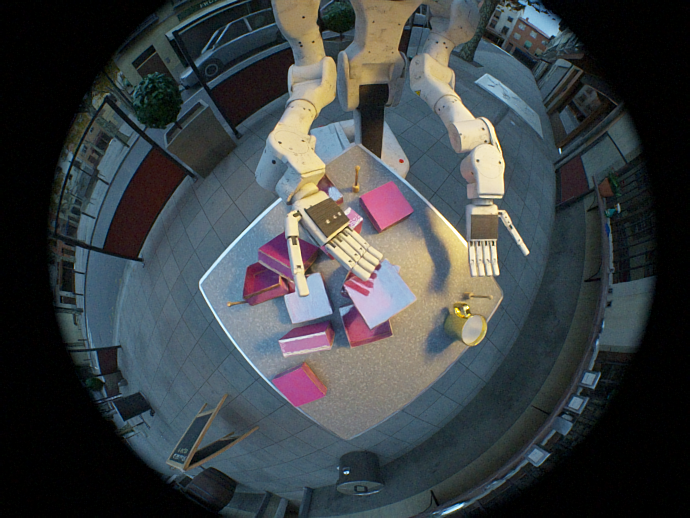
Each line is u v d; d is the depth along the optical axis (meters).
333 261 0.435
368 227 0.455
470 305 0.411
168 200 1.278
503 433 0.358
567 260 0.859
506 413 0.498
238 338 0.383
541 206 1.319
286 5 0.095
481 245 0.337
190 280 1.102
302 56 0.270
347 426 0.326
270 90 1.292
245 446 0.702
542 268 1.154
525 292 1.106
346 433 0.318
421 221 0.461
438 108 0.324
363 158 0.503
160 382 0.763
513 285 1.124
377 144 0.711
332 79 0.340
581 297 0.518
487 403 0.730
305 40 0.221
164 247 1.158
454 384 0.951
